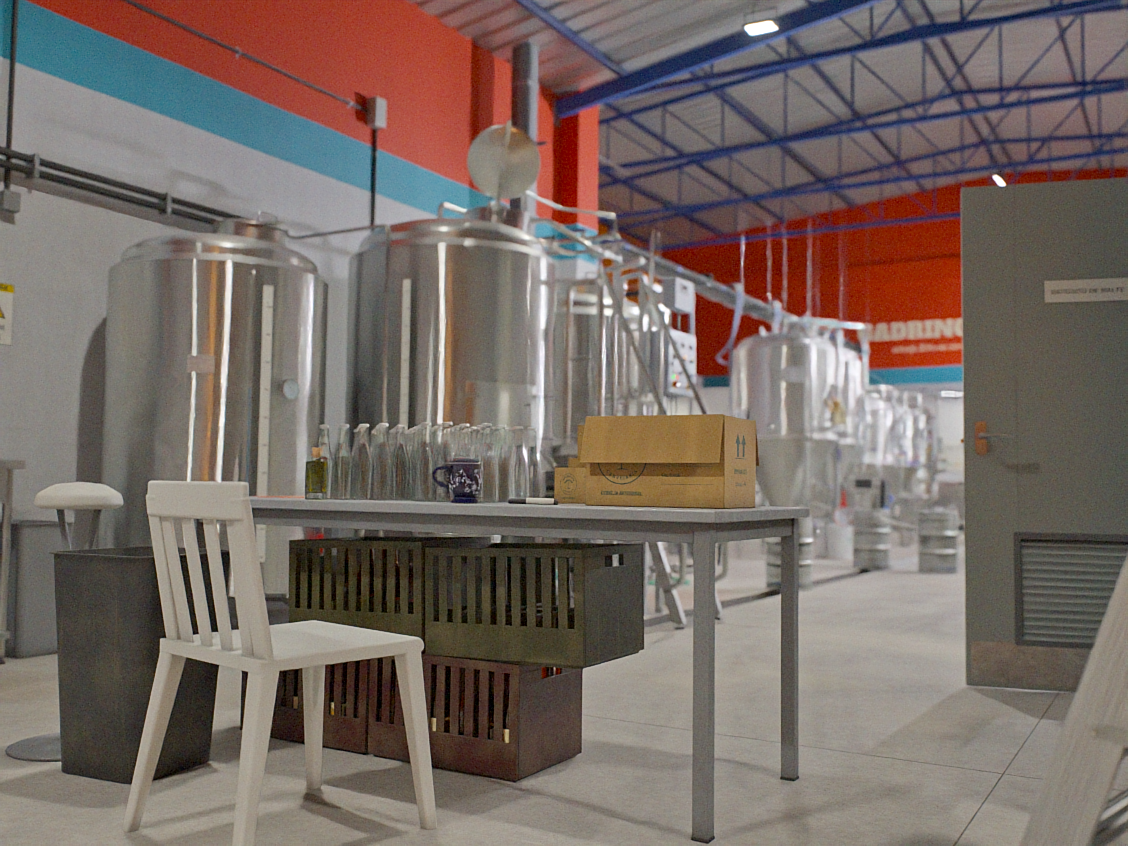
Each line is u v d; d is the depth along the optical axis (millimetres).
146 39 5993
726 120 16702
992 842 2456
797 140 14474
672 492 2730
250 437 5117
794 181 19917
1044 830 1492
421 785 2494
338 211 7319
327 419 7185
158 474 5021
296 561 3369
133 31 5920
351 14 7472
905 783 2939
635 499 2777
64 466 5506
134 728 2819
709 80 12352
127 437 5096
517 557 2920
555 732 3057
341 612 3227
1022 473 4370
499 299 6095
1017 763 3172
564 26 8627
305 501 3073
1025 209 4431
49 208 5462
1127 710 1441
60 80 5530
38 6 5432
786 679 2969
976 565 4398
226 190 6470
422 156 8134
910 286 21070
